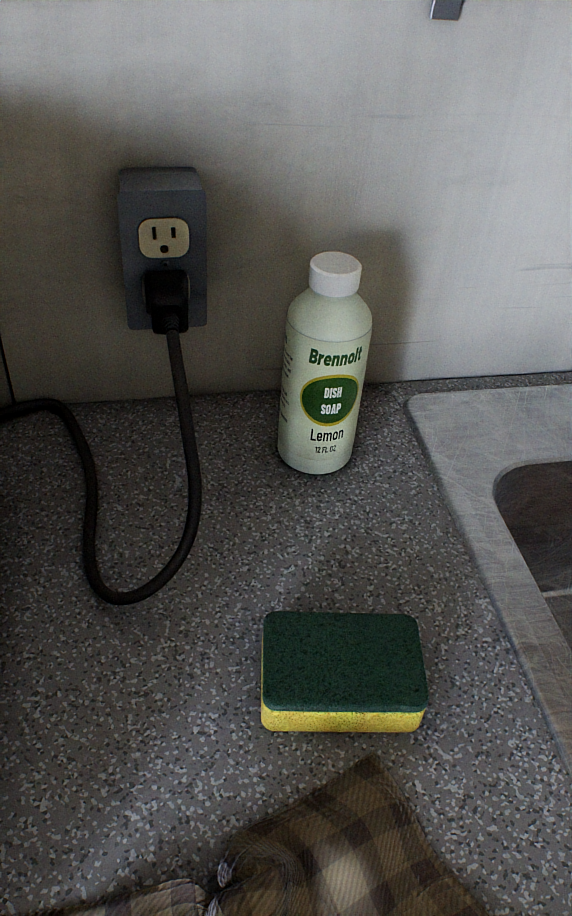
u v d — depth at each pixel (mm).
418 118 537
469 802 419
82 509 557
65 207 531
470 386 704
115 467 592
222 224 564
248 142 526
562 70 532
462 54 512
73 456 597
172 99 496
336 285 496
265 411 655
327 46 492
